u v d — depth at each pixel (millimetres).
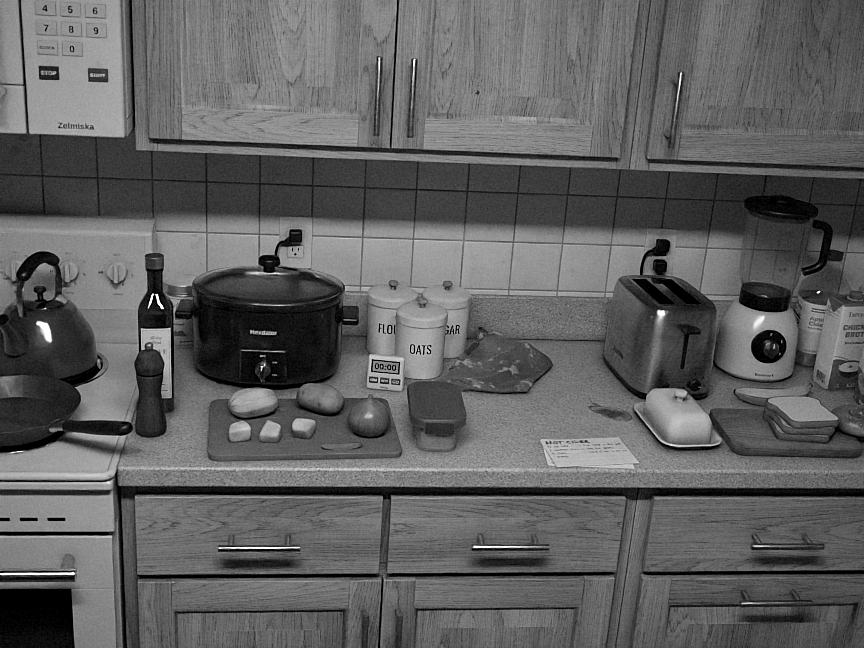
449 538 1974
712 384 2335
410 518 1952
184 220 2352
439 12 1949
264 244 2388
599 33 1989
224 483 1872
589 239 2464
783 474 1985
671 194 2448
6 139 2254
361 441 1961
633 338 2239
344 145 2005
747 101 2058
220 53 1927
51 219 2269
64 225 2257
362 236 2407
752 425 2112
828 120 2092
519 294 2492
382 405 1976
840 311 2288
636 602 2084
